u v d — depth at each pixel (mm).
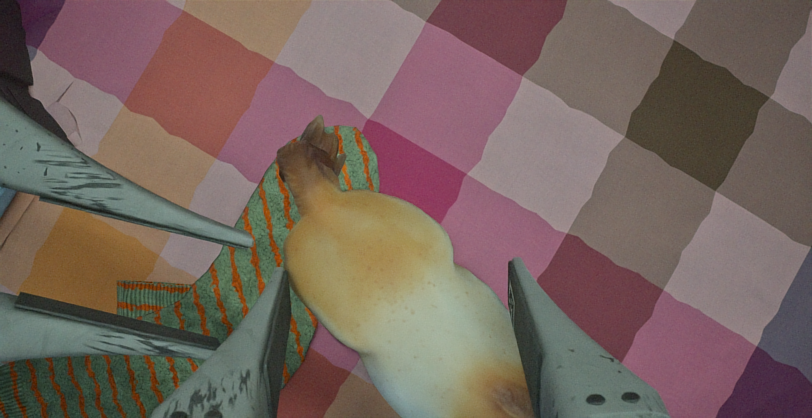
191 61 645
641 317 628
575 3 634
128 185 314
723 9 630
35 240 647
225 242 325
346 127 633
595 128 632
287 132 641
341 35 641
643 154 630
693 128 629
